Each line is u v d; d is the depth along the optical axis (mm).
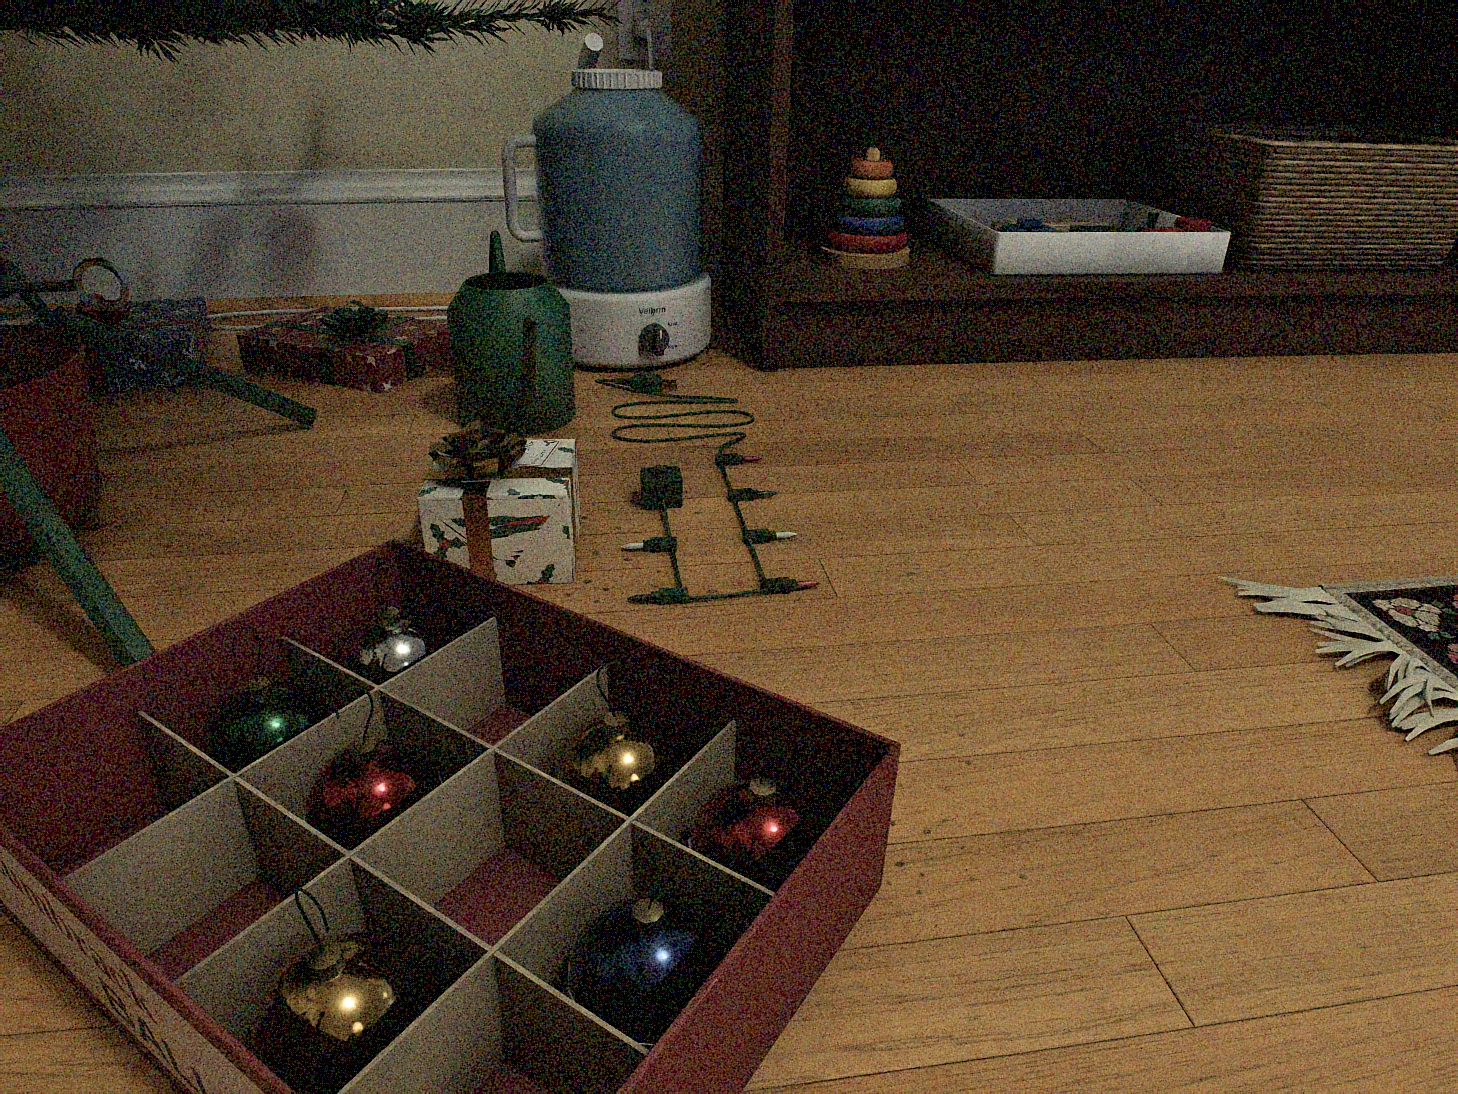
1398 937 418
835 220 1149
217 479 823
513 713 545
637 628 629
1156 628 639
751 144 1082
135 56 1157
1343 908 432
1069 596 674
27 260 1233
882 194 1123
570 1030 324
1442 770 516
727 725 446
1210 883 445
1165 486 842
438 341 1089
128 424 933
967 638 625
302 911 315
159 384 1026
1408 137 1264
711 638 621
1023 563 715
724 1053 325
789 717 428
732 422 960
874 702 564
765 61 981
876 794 391
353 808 403
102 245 1238
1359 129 1341
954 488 831
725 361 1136
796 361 1113
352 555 709
